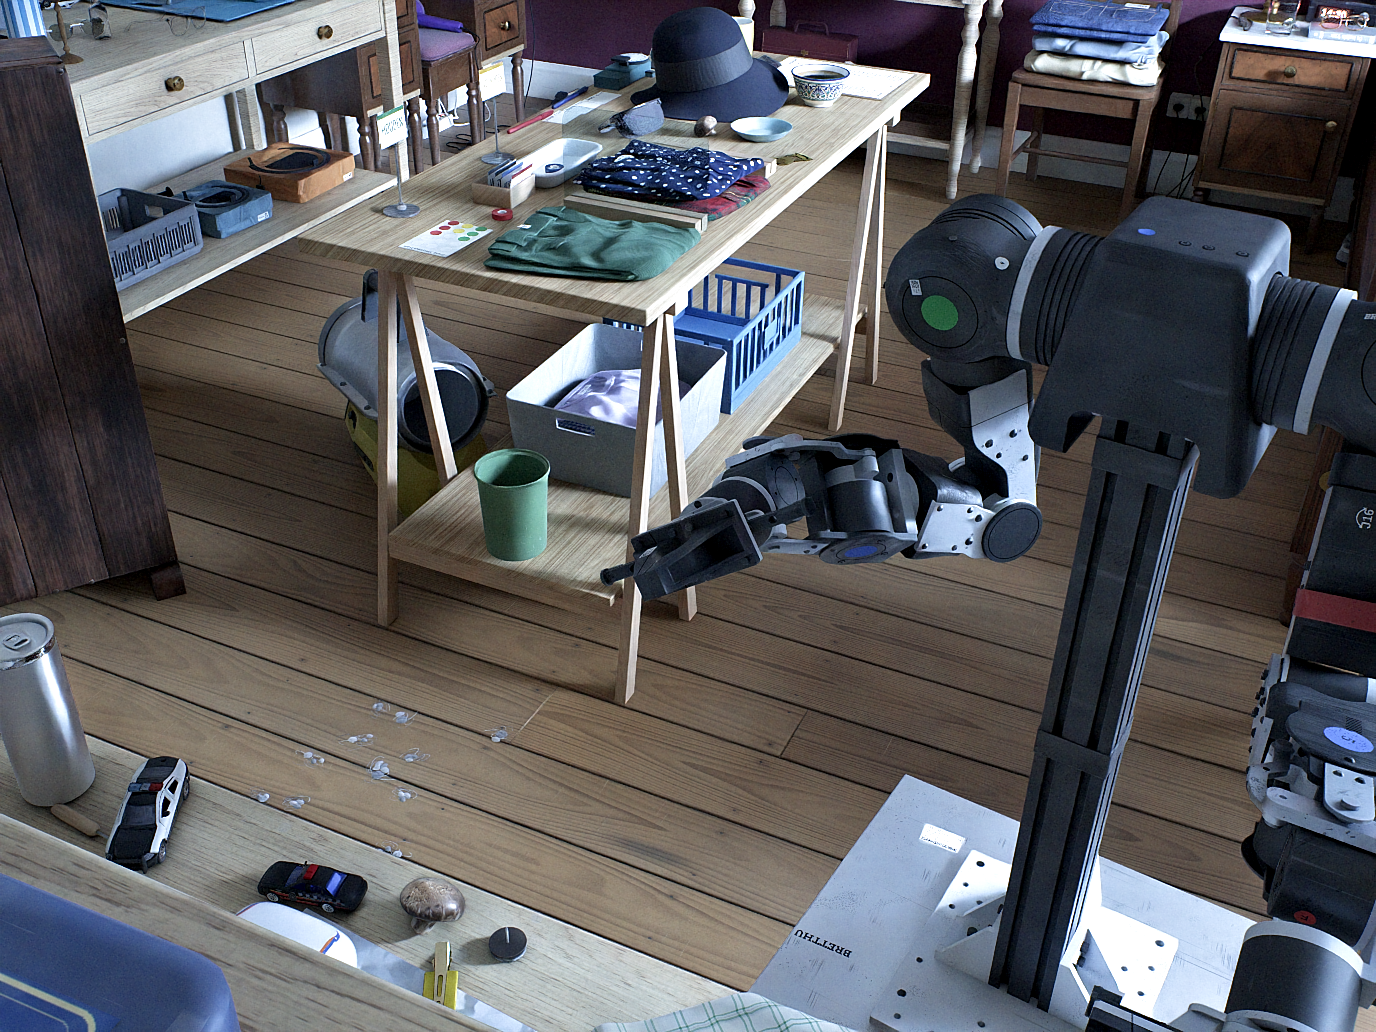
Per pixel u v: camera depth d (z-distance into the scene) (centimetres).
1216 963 135.6
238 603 261.7
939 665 248.9
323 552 276.5
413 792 219.9
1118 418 94.5
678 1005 96.4
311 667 246.0
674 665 247.9
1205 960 135.9
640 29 515.5
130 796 108.1
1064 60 411.8
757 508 97.9
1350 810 69.1
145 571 270.1
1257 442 93.8
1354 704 84.1
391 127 218.7
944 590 268.5
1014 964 128.7
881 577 271.9
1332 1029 63.7
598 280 203.8
